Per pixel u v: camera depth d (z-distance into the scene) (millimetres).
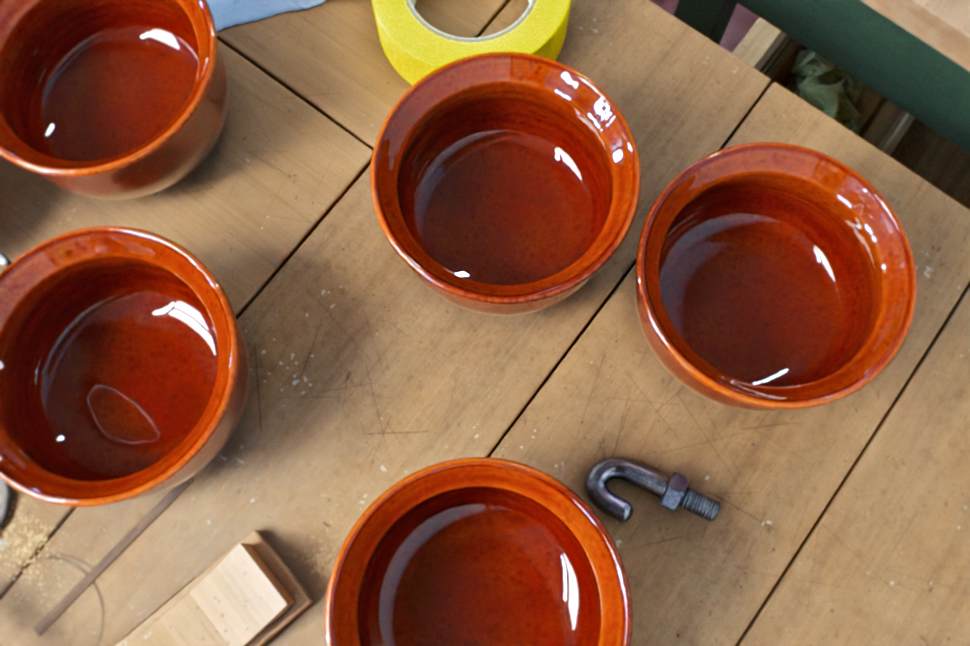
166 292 506
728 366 504
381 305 523
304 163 545
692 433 505
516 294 446
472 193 531
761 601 483
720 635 478
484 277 516
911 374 520
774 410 471
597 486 486
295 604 472
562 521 434
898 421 507
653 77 561
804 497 497
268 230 534
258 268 528
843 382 438
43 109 535
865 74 787
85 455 487
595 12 572
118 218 536
